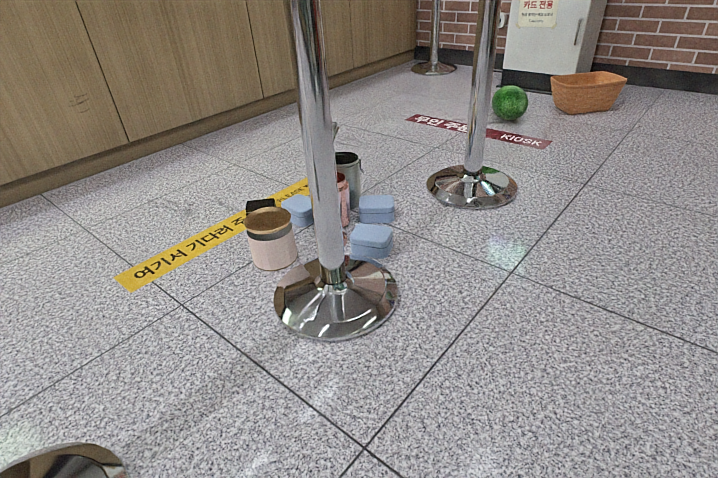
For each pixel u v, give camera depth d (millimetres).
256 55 2175
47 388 895
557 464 711
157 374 910
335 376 881
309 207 1351
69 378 914
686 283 1054
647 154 1667
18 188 1604
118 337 1006
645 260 1136
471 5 2787
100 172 1806
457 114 2168
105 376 913
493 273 1125
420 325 986
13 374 931
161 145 1968
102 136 1752
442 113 2193
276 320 1024
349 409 817
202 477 725
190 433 793
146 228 1408
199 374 904
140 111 1833
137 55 1751
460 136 1923
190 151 1947
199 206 1513
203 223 1415
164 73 1857
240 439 778
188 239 1338
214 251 1278
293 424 797
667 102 2149
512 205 1405
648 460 709
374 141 1928
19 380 916
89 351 974
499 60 2835
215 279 1167
